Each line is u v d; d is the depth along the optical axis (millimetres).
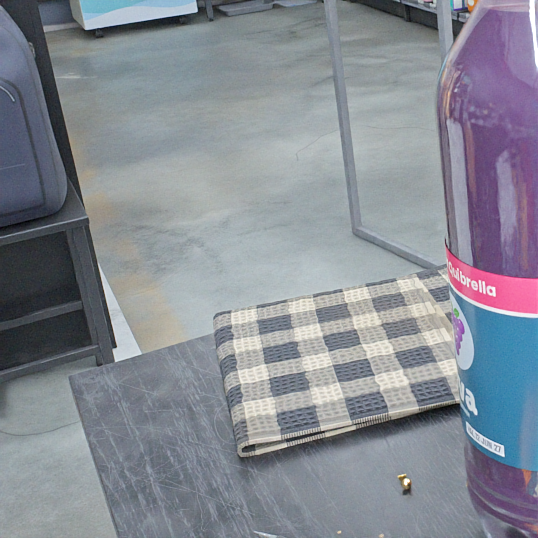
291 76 4618
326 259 2699
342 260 2685
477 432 500
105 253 2851
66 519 1759
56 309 2170
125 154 3703
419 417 665
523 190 428
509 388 472
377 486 601
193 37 5629
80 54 5430
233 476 621
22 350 2216
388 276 2572
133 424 683
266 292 2539
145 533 577
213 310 2468
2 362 2203
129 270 2729
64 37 5917
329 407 665
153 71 4923
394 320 771
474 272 459
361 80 4453
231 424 674
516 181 428
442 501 584
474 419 499
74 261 2153
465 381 497
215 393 712
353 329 762
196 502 600
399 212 2972
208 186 3310
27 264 2164
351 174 2766
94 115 4244
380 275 2581
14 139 1811
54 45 5716
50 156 1887
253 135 3804
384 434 650
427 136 3631
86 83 4794
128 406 705
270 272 2649
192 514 590
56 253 2186
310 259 2707
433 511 576
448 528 561
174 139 3833
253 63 4921
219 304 2496
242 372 715
